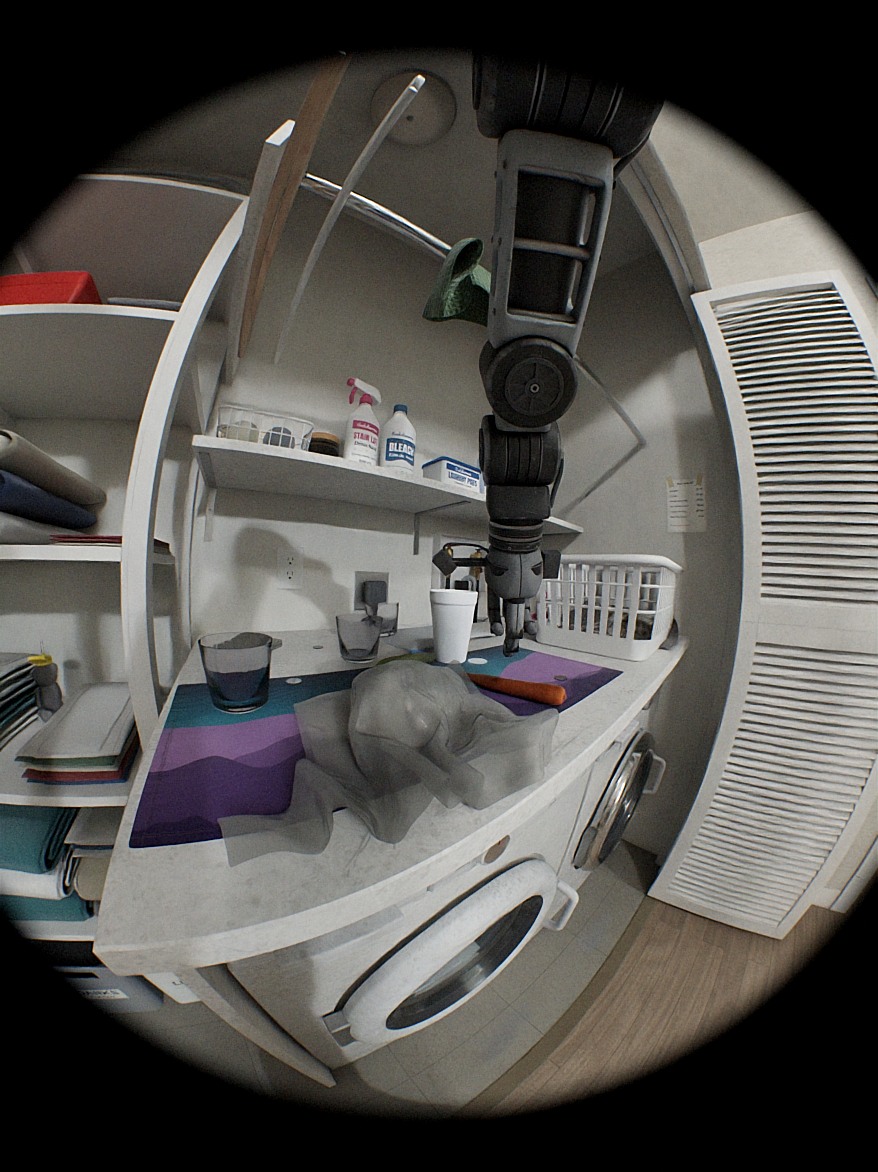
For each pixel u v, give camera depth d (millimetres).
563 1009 267
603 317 932
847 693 277
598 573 1080
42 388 235
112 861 72
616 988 283
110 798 221
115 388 335
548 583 819
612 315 896
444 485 692
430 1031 248
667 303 691
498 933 374
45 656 300
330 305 727
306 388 728
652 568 870
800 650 395
